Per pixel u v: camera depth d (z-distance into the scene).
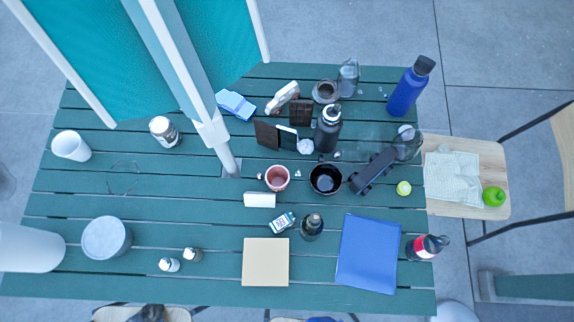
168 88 0.517
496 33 2.160
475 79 2.037
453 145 1.389
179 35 0.374
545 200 1.775
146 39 0.370
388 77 1.169
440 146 1.357
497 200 1.242
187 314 1.161
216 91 0.578
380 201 1.014
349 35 2.148
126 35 0.399
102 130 1.104
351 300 0.917
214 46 0.473
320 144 1.002
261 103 1.130
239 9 0.429
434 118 1.942
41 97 1.976
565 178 1.108
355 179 0.938
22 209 1.743
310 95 1.142
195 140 1.081
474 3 2.247
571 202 1.060
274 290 0.925
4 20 2.174
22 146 1.866
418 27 2.173
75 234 0.975
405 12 2.216
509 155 1.864
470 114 1.952
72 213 0.996
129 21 0.391
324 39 2.135
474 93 2.002
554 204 1.768
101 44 0.382
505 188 1.326
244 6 0.428
